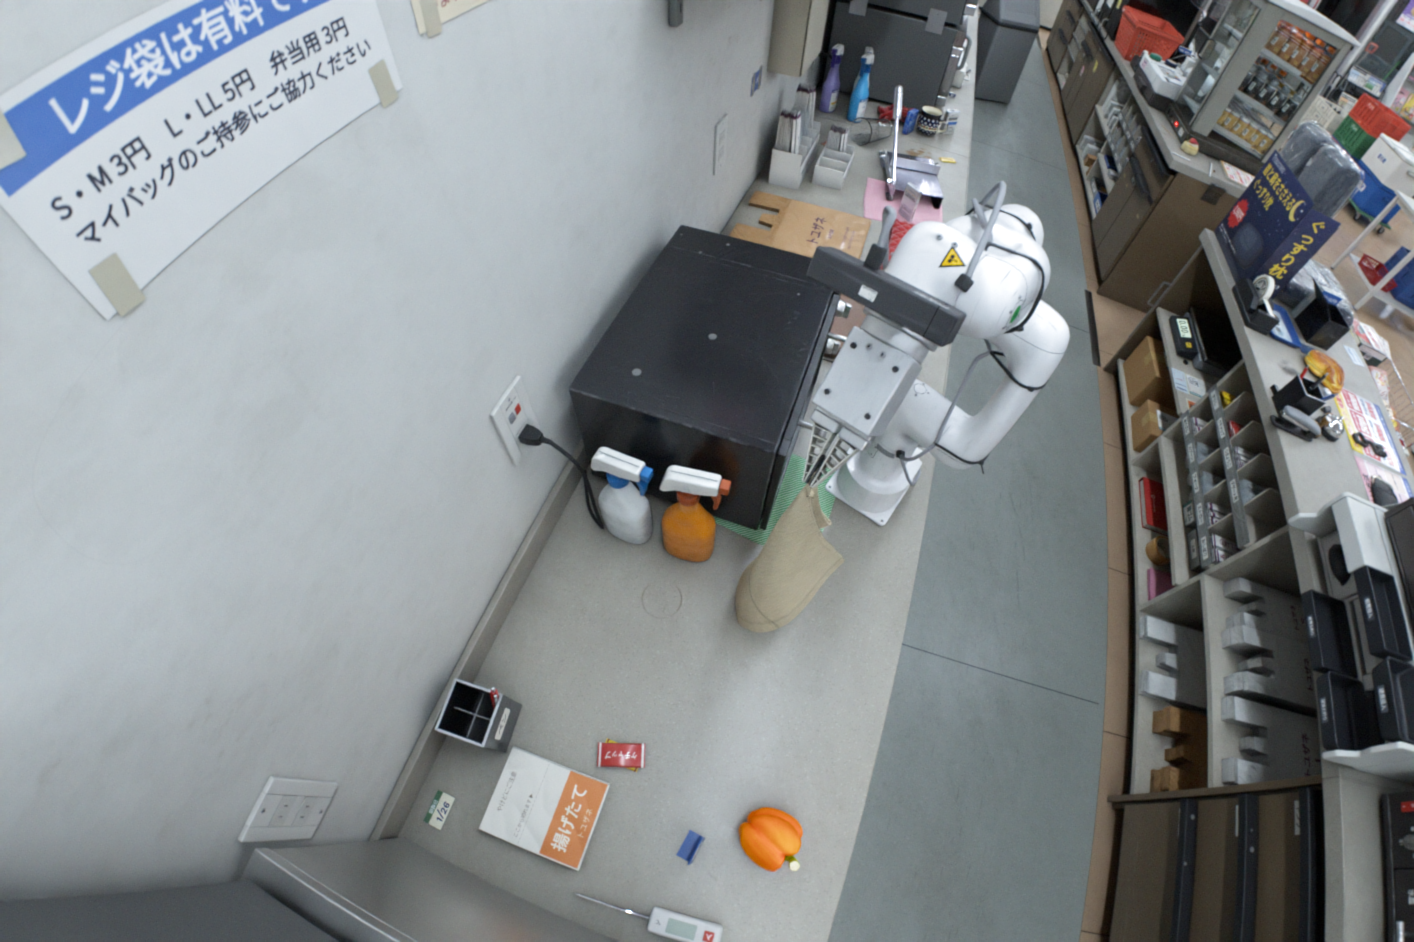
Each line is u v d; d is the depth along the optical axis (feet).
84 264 0.685
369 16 1.026
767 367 2.715
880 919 4.162
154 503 0.948
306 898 1.305
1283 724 3.621
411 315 1.585
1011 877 4.338
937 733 5.022
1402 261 8.496
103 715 0.891
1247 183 6.410
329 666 1.646
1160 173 6.837
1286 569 4.018
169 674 1.054
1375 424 4.049
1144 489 6.121
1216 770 3.593
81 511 0.793
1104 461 6.831
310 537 1.441
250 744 1.351
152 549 0.963
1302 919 2.261
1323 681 2.642
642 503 2.842
